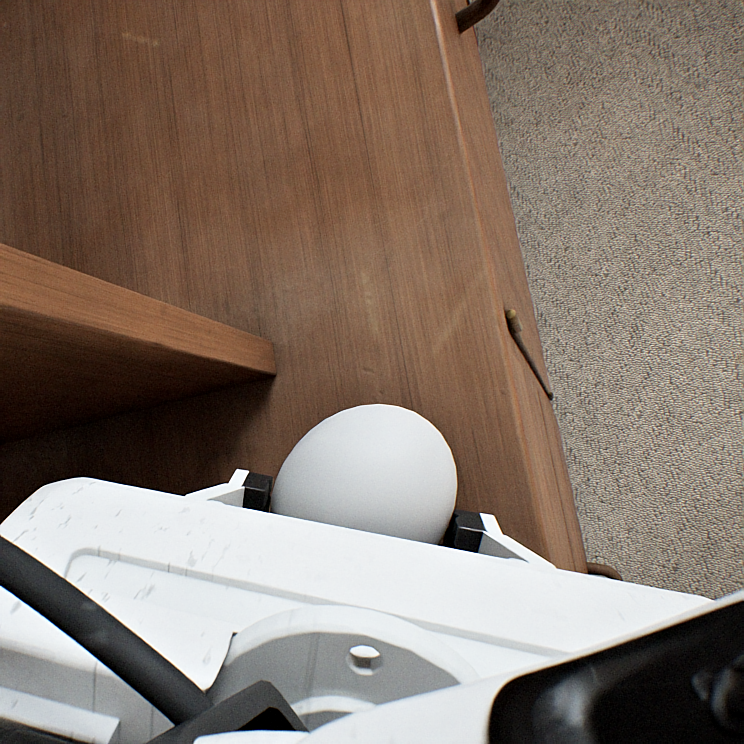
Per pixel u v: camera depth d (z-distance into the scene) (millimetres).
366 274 253
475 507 223
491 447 221
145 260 324
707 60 779
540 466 288
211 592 136
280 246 277
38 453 363
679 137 790
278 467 270
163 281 316
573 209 854
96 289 174
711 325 759
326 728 64
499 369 221
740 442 736
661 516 775
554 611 136
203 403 296
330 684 109
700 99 780
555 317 858
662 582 770
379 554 153
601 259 831
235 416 285
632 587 149
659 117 804
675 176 790
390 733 60
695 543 754
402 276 244
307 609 111
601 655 54
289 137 278
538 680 56
